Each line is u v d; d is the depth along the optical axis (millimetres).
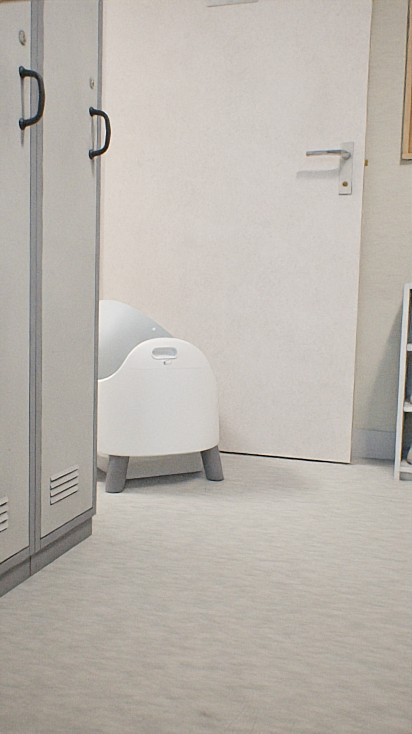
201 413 2110
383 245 2516
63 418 1490
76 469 1558
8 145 1246
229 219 2512
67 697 997
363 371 2572
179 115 2535
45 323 1399
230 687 1034
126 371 2019
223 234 2523
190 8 2492
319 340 2452
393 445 2550
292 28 2394
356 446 2590
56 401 1457
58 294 1442
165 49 2531
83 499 1599
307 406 2483
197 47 2496
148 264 2616
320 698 1012
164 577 1432
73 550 1569
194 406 2090
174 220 2572
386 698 1016
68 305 1484
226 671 1078
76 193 1491
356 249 2391
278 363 2501
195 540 1655
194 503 1952
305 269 2447
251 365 2531
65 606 1287
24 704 977
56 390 1455
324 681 1057
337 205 2398
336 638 1193
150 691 1018
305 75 2394
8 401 1289
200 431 2109
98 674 1059
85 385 1578
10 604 1289
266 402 2526
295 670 1086
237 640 1176
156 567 1484
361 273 2546
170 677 1057
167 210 2577
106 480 2043
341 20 2345
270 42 2420
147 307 2631
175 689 1025
